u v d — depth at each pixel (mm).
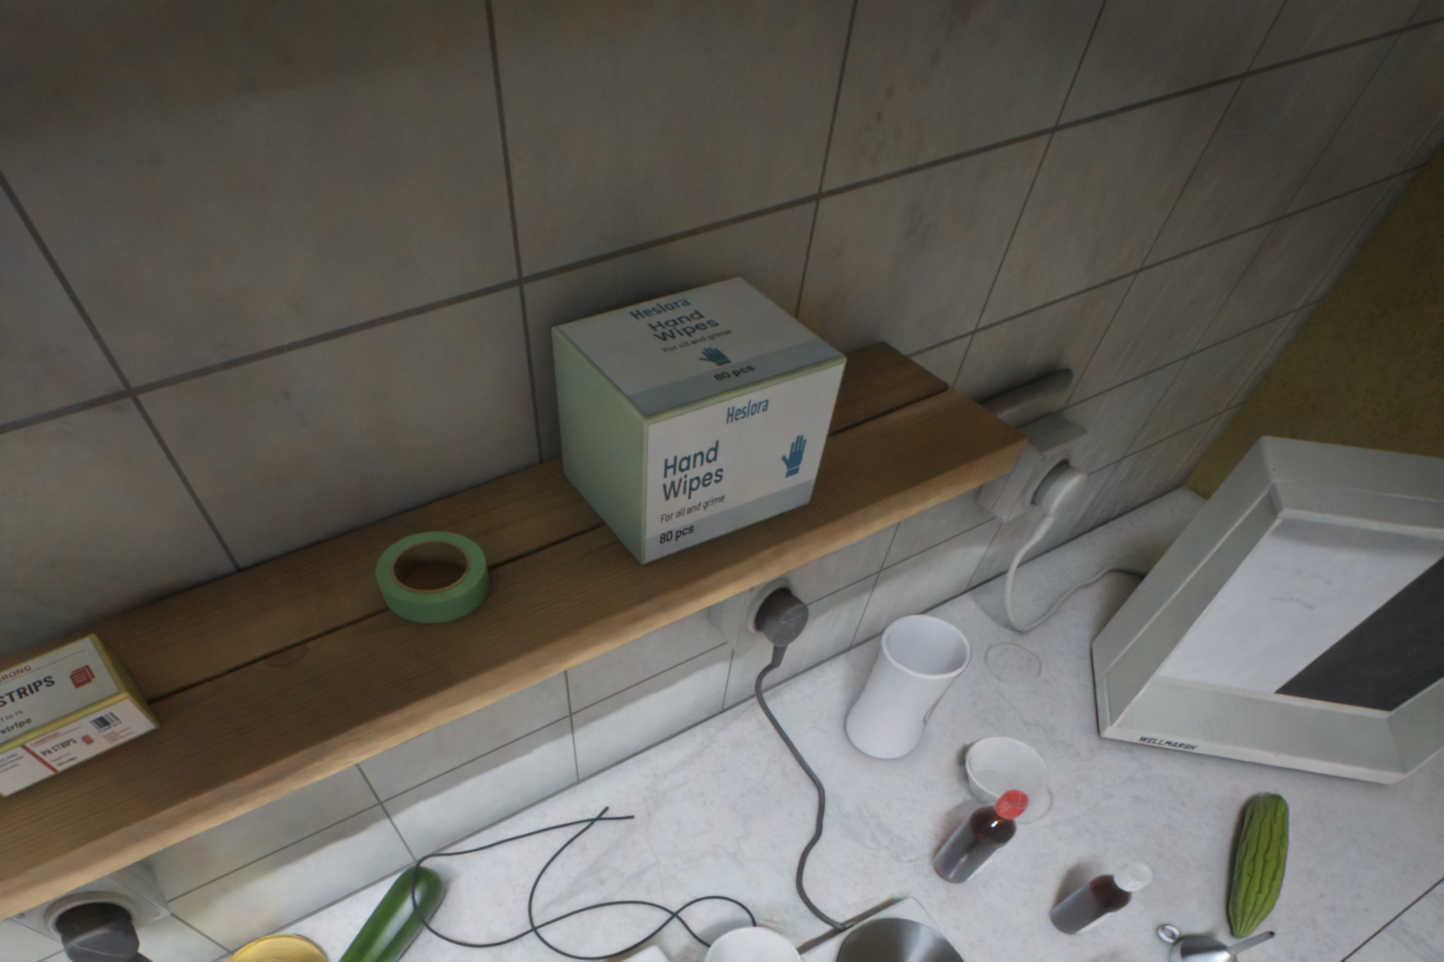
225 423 300
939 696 623
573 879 637
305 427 317
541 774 642
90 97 215
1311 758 678
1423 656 633
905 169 372
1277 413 798
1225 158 491
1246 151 497
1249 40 424
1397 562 566
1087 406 645
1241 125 475
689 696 672
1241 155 497
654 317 323
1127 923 621
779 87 311
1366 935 618
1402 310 685
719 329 318
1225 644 664
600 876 639
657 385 297
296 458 325
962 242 428
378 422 332
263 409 303
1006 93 369
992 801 664
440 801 592
